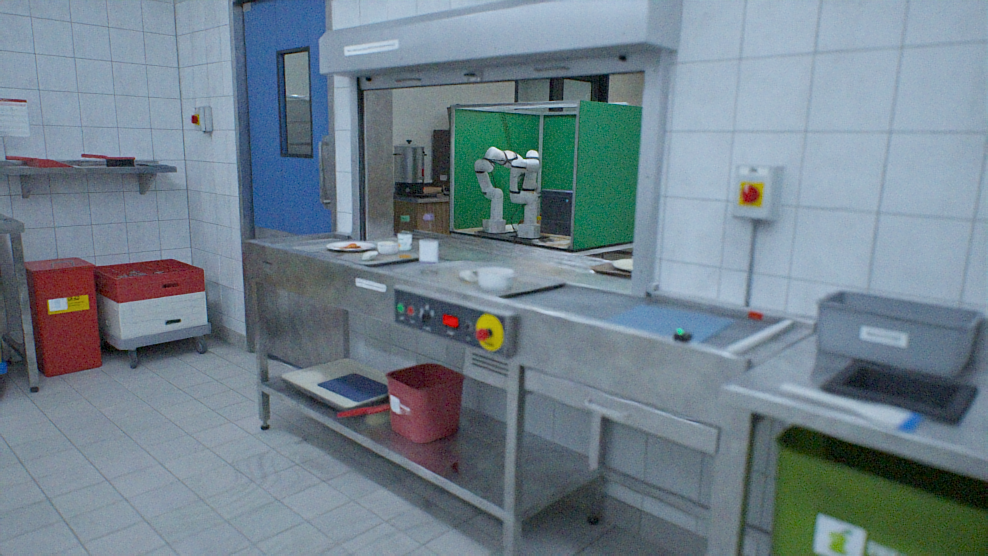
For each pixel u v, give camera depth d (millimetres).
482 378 2234
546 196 4479
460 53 2339
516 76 2377
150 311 3888
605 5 1918
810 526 1357
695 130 1979
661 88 1991
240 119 3908
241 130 3922
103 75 4055
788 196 1820
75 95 3965
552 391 1814
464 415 2723
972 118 1519
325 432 3077
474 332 1954
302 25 3420
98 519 2335
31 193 3880
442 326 2049
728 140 1914
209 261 4442
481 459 2345
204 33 4060
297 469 2724
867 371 1445
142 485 2570
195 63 4197
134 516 2359
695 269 2038
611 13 1908
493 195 4301
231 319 4327
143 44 4190
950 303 1595
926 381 1370
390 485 2615
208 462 2766
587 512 2454
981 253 1540
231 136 3995
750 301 1932
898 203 1642
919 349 1438
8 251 3842
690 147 1997
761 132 1848
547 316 1799
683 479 2164
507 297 2064
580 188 3794
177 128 4418
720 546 1415
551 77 2275
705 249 2007
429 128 6008
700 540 2144
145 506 2425
